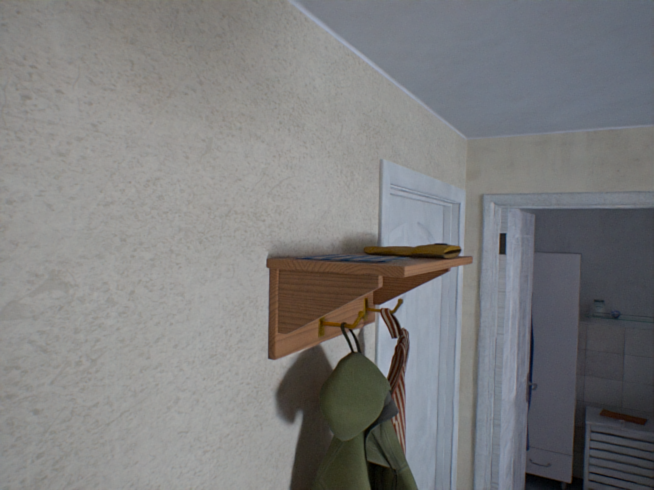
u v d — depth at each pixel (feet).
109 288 1.976
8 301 1.635
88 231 1.884
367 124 4.126
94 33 1.876
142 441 2.152
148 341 2.161
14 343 1.657
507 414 7.854
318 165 3.425
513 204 6.948
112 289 1.989
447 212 7.043
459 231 7.019
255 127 2.779
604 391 11.913
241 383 2.753
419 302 6.261
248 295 2.780
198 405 2.455
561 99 5.127
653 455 10.460
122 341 2.041
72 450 1.860
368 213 4.213
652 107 5.355
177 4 2.236
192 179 2.360
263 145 2.852
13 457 1.668
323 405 2.858
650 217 11.400
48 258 1.750
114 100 1.964
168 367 2.270
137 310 2.102
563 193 6.588
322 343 3.573
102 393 1.966
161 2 2.155
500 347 7.405
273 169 2.949
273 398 3.040
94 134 1.892
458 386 7.182
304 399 3.375
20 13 1.635
